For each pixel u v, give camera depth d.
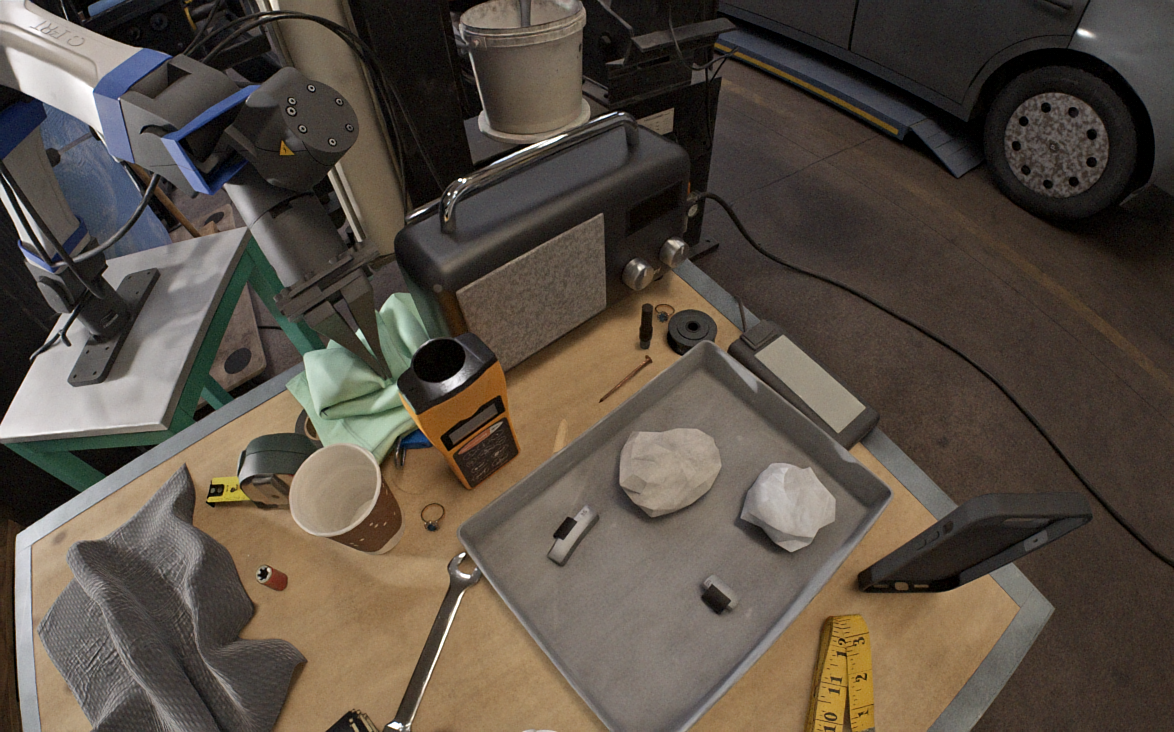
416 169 0.871
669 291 0.524
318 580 0.364
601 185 0.385
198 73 0.285
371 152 0.790
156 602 0.347
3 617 0.812
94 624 0.332
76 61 0.238
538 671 0.323
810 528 0.331
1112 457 1.065
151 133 0.261
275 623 0.343
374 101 0.734
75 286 0.456
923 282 1.479
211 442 0.443
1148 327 1.322
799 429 0.395
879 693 0.294
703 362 0.452
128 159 0.287
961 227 1.642
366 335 0.381
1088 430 1.122
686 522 0.378
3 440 0.466
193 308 0.565
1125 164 1.261
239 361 1.247
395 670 0.324
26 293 0.723
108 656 0.316
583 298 0.443
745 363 0.443
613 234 0.415
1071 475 1.054
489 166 0.345
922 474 0.387
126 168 1.782
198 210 1.999
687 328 0.468
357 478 0.376
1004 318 1.376
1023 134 1.544
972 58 1.551
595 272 0.430
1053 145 1.457
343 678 0.320
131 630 0.301
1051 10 1.210
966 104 1.698
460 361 0.326
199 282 0.595
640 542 0.371
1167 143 1.089
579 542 0.372
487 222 0.362
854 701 0.284
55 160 0.499
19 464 0.849
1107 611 0.843
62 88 0.247
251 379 1.283
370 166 0.804
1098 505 0.995
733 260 1.563
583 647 0.328
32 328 0.727
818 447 0.386
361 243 0.338
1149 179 1.200
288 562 0.373
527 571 0.362
